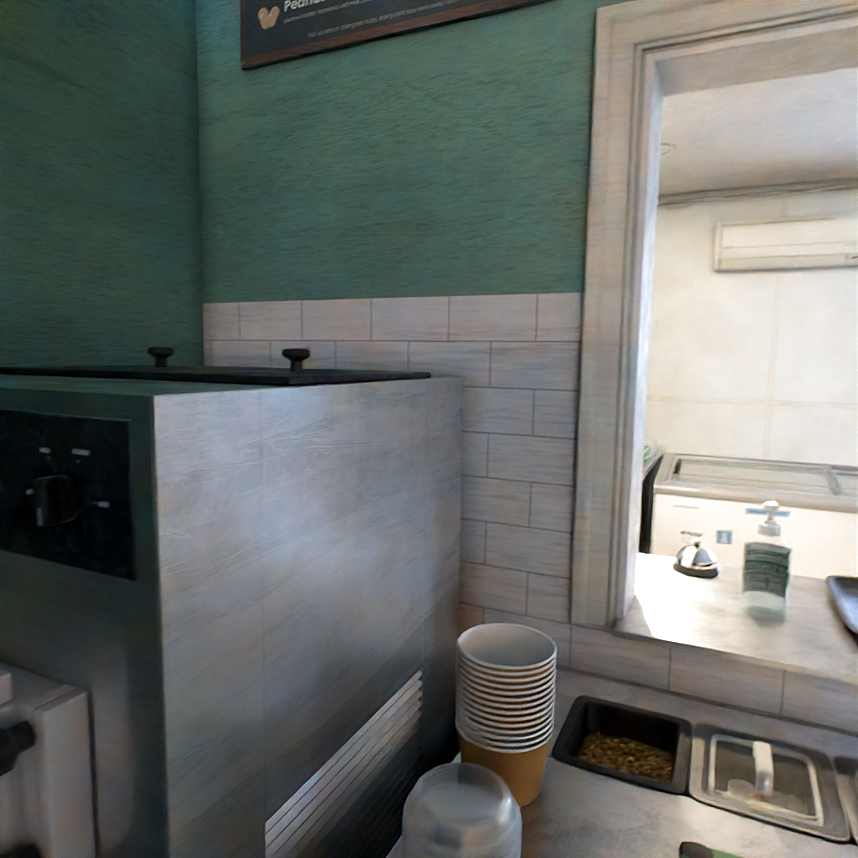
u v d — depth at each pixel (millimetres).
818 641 930
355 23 1081
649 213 958
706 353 4020
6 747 489
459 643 752
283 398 619
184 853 538
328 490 700
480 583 1096
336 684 741
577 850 660
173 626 511
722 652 896
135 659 517
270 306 1231
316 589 691
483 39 1002
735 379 3964
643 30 894
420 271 1088
